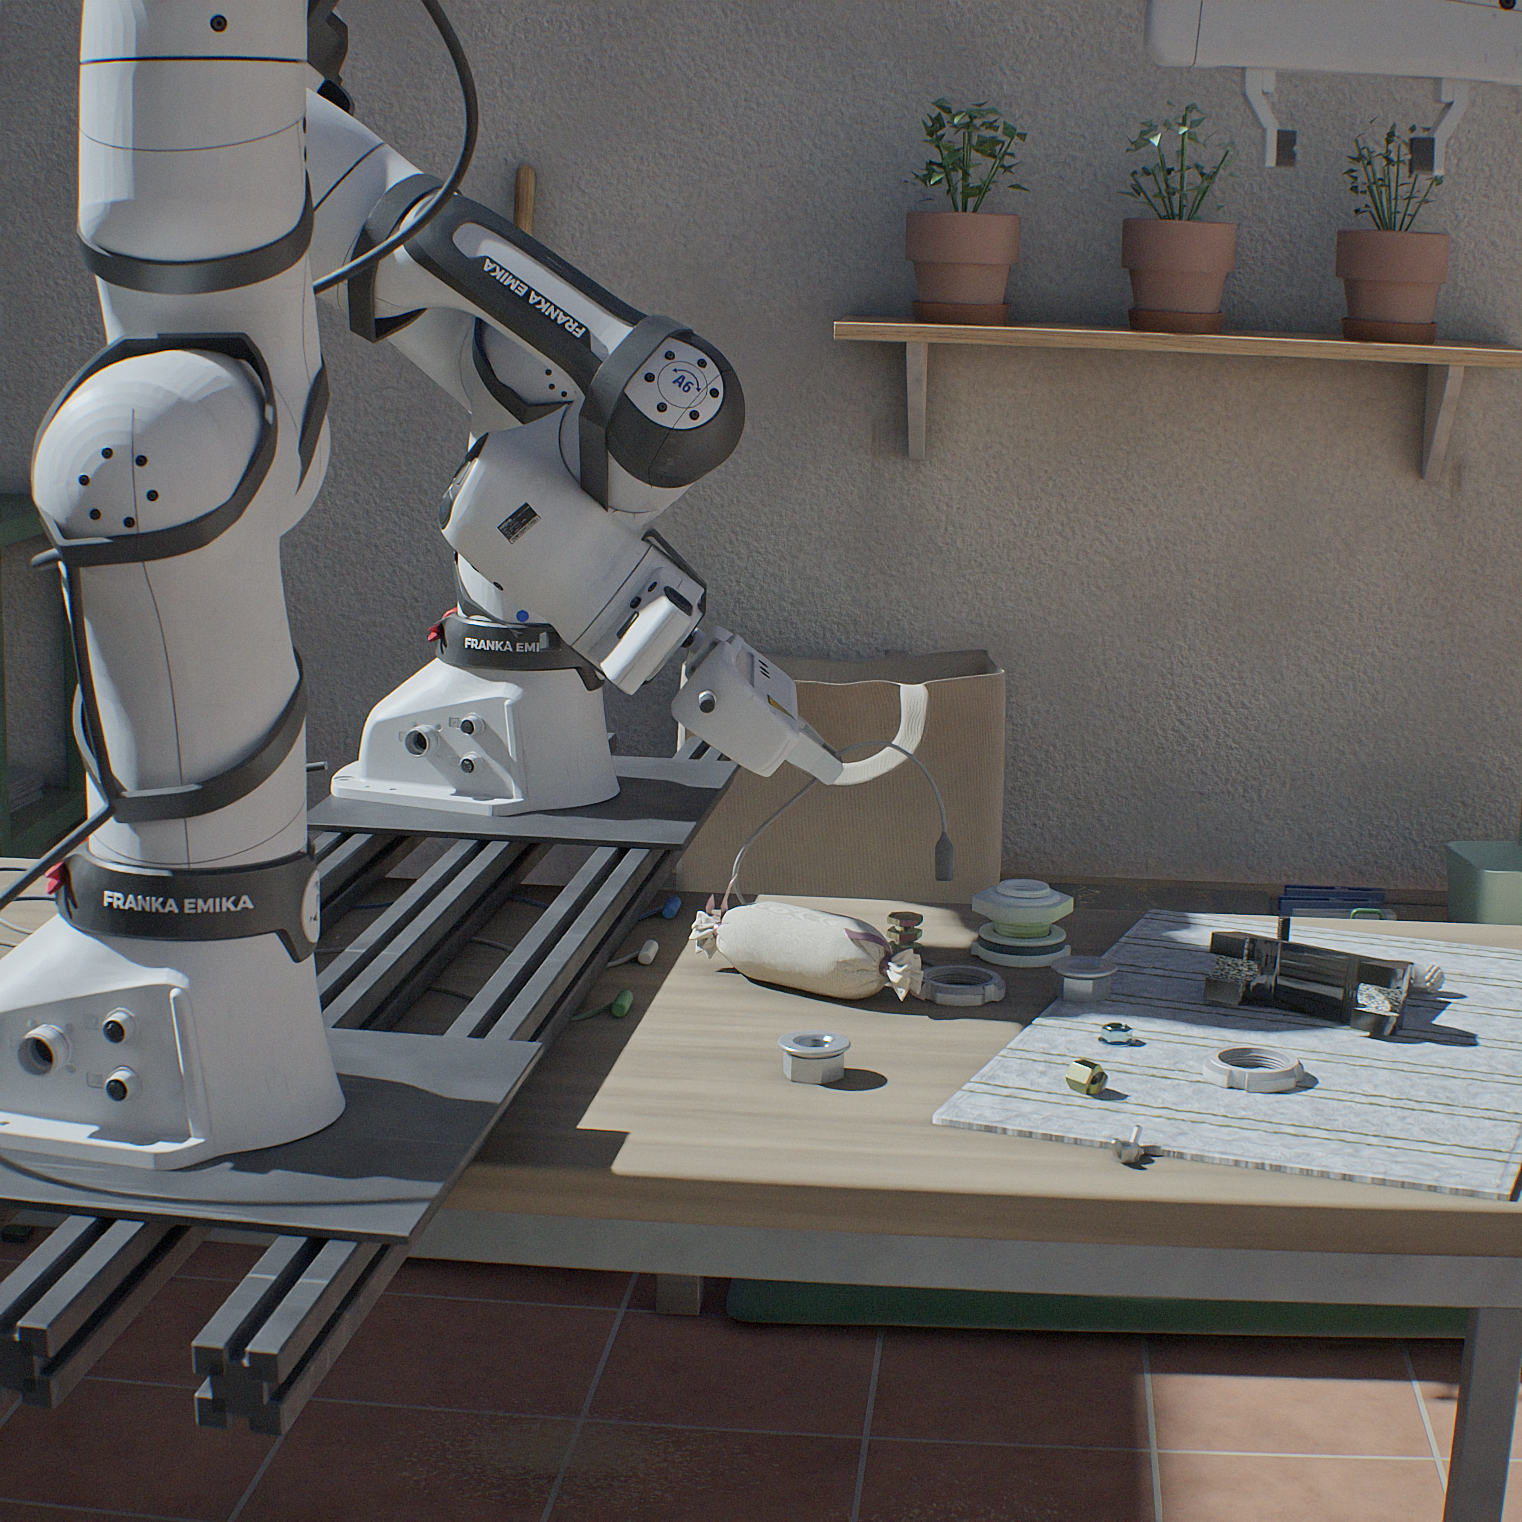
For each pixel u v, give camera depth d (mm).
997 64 3176
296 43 1254
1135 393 3243
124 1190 1258
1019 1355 3010
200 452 1192
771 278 3253
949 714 3052
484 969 1807
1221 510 3263
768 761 1736
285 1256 1203
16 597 3421
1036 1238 1430
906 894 3094
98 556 1194
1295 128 3160
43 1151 1301
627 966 1823
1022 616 3311
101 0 1225
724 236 3248
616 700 3378
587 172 3246
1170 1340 3054
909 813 3077
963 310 3086
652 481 1752
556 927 1766
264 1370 1105
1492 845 3158
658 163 3236
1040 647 3317
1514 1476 2704
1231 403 3235
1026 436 3266
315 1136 1343
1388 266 3022
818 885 3089
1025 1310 3032
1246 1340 3054
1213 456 3250
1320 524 3255
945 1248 1475
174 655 1259
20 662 3438
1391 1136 1501
